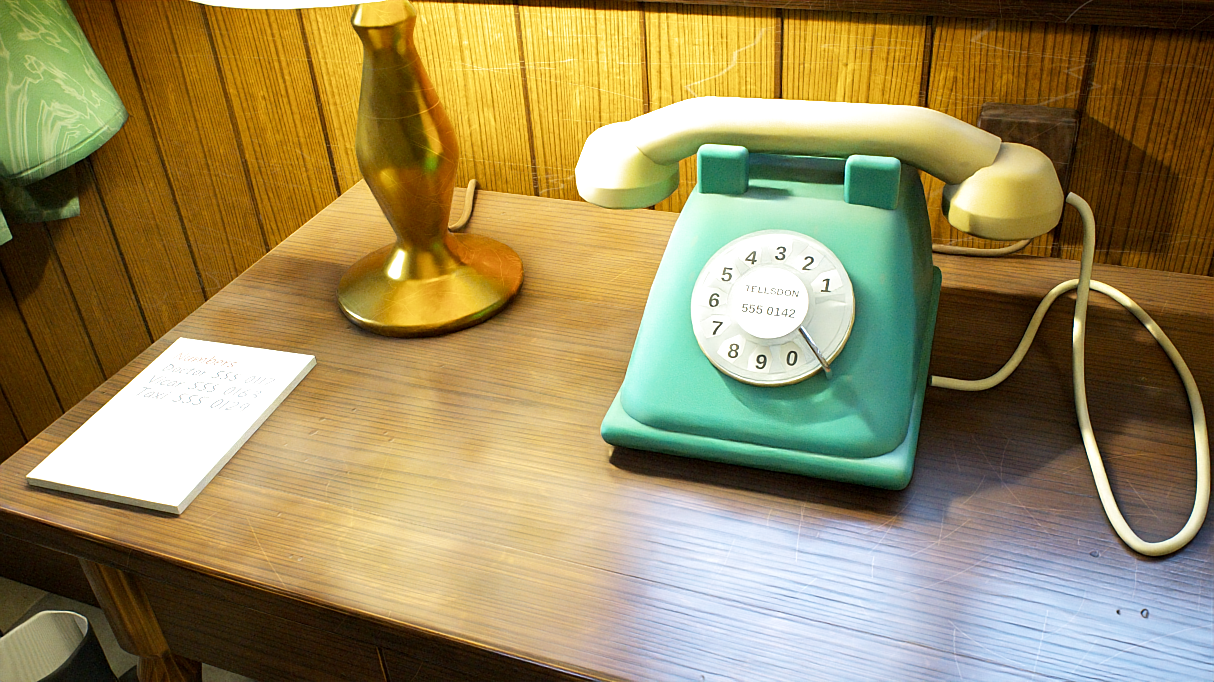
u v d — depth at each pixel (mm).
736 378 547
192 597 612
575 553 514
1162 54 644
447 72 842
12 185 994
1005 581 480
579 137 829
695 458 566
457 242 716
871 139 568
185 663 680
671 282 579
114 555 547
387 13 615
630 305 697
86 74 887
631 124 619
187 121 974
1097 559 487
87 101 891
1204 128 658
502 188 883
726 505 534
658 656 459
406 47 632
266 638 606
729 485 546
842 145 575
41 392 1312
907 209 572
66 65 872
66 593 1550
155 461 585
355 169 931
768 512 528
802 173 603
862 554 500
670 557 507
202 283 1086
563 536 524
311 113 915
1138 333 631
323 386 644
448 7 810
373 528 538
